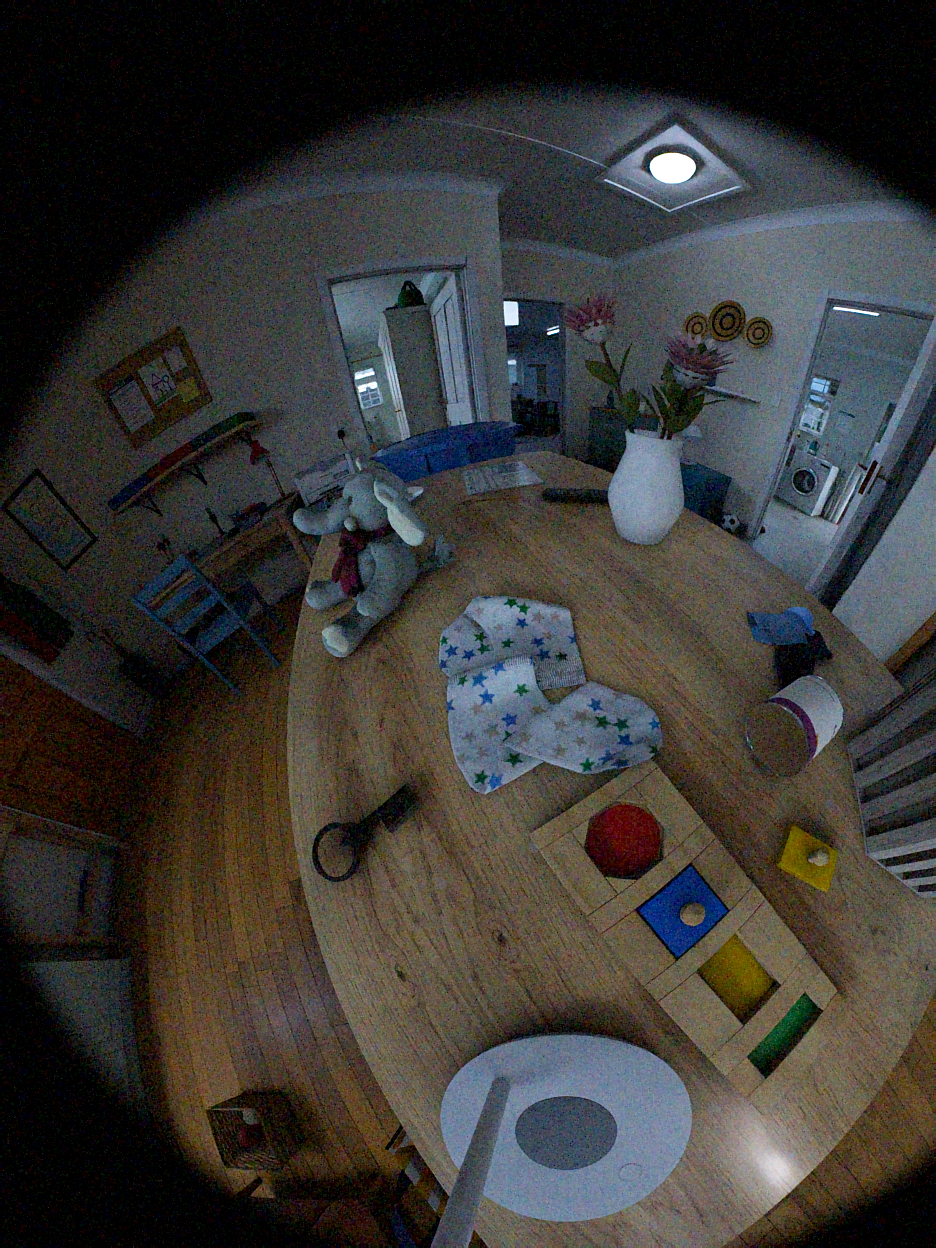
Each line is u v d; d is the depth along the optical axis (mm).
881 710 257
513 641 329
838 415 1889
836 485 2490
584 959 162
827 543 2356
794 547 2127
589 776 249
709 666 315
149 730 1009
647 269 965
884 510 969
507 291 1149
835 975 115
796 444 2701
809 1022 93
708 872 185
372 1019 116
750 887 173
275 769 968
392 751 261
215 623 951
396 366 1468
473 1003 137
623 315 1492
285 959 522
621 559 437
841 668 315
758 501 1812
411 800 226
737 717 277
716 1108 68
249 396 663
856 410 1644
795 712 195
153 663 1132
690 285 895
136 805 679
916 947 99
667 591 391
